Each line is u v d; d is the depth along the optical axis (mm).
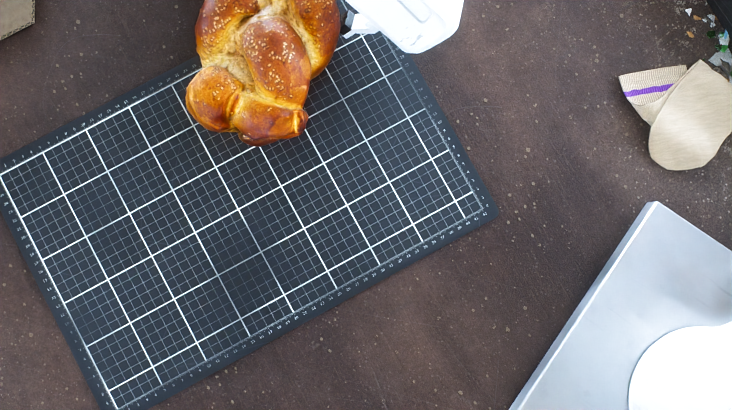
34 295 390
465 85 402
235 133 396
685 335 364
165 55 404
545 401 371
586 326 374
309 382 386
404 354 387
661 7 407
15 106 401
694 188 397
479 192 393
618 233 394
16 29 400
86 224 391
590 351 373
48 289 388
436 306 390
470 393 385
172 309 387
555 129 400
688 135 388
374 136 396
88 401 385
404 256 390
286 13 357
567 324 384
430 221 392
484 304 390
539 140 399
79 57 404
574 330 374
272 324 386
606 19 406
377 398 385
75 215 392
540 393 371
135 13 406
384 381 386
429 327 389
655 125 388
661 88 400
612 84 402
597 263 392
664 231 379
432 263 392
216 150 395
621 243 389
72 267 389
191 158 395
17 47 404
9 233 394
